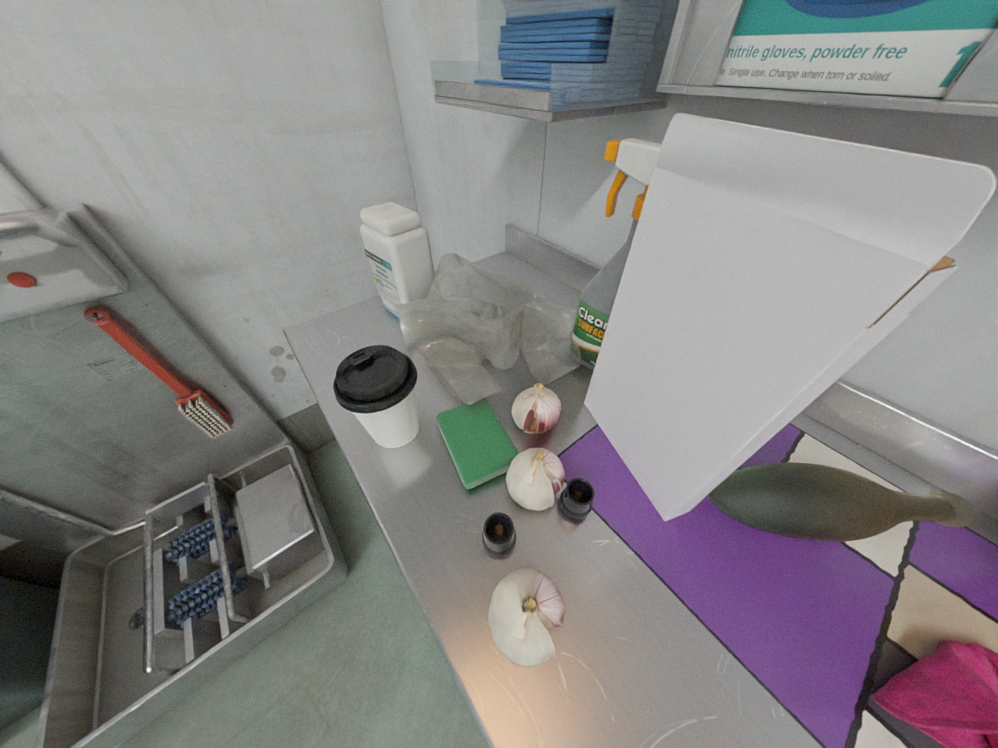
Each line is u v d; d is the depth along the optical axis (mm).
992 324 273
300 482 1053
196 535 938
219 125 667
